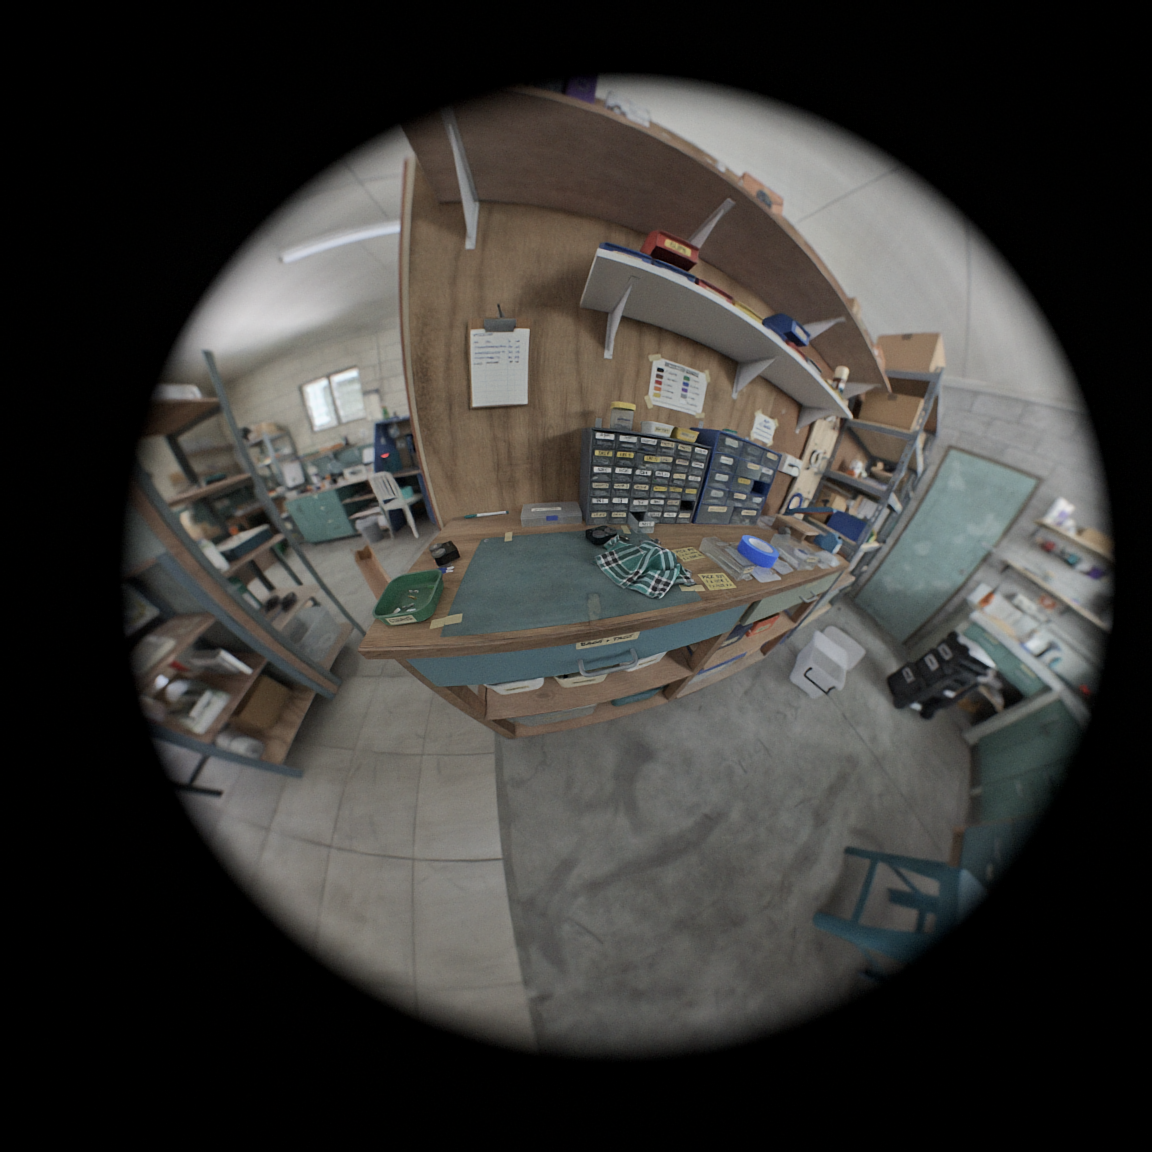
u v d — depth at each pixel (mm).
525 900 207
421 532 1973
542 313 300
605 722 792
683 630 386
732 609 406
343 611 683
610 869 325
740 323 278
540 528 520
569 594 331
